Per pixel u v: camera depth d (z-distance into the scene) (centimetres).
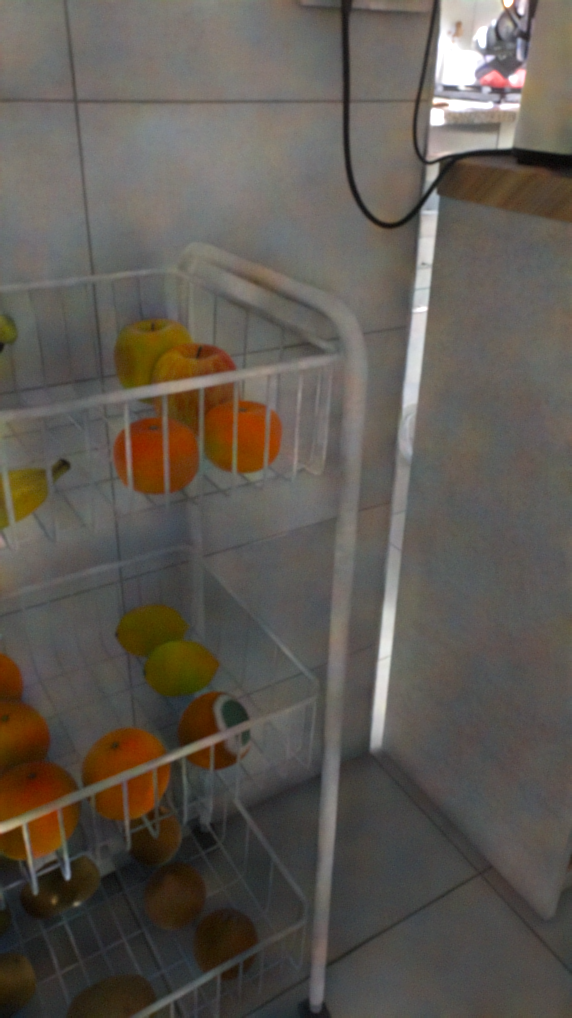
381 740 139.3
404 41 85.0
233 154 80.4
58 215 74.1
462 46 284.6
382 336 100.2
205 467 94.5
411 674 124.5
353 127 86.1
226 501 98.3
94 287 78.8
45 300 76.8
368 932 108.8
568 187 79.5
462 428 101.3
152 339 70.8
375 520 113.7
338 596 67.0
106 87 71.8
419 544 114.7
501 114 229.2
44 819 64.7
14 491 52.7
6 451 81.0
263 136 81.2
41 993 101.0
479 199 89.6
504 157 95.5
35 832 64.5
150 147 75.9
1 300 71.3
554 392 87.5
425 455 108.8
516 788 109.2
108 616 96.3
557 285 83.8
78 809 67.5
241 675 112.7
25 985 85.8
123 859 116.0
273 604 110.1
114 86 72.1
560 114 82.0
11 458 81.6
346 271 93.3
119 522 91.5
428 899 113.2
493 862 117.9
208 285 72.9
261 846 120.1
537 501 93.3
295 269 89.6
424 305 249.3
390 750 135.4
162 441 56.0
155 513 93.6
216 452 60.1
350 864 117.8
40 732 73.1
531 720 103.3
